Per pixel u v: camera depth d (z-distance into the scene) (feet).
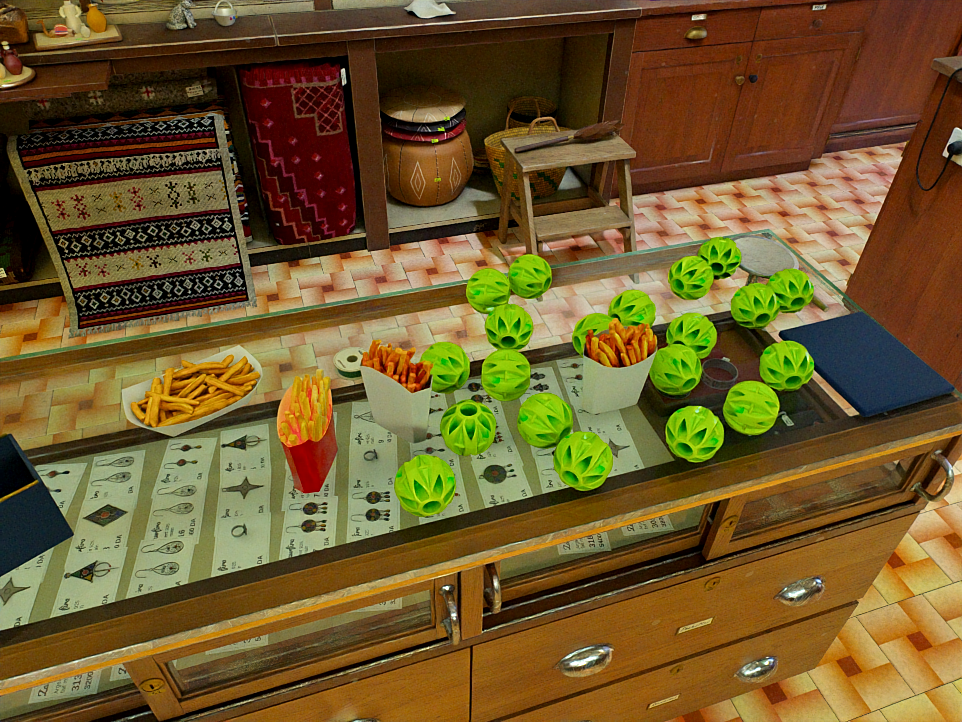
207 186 8.190
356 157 9.655
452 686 3.496
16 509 2.599
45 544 2.759
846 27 9.936
